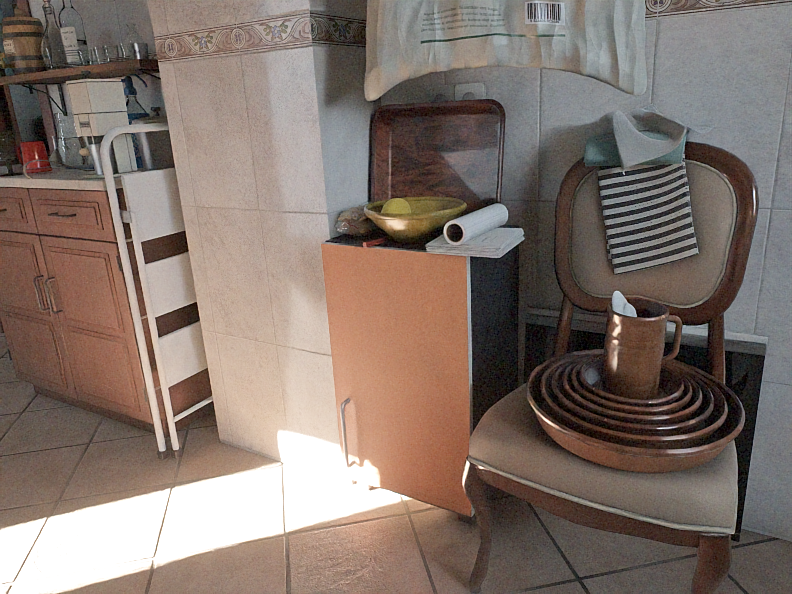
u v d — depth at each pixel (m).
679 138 1.223
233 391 1.950
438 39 1.222
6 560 1.565
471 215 1.347
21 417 2.321
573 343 1.591
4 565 1.548
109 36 2.185
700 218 1.247
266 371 1.840
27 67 2.232
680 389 1.154
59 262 2.026
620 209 1.327
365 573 1.452
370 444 1.641
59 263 2.028
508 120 1.529
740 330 1.394
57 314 2.148
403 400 1.536
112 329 1.988
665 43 1.305
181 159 1.761
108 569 1.513
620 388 1.176
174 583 1.456
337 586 1.418
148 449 2.046
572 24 1.143
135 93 2.096
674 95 1.325
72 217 1.911
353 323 1.547
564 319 1.444
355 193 1.642
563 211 1.417
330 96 1.503
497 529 1.573
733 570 1.397
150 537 1.619
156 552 1.565
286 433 1.876
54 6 2.292
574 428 1.123
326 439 1.791
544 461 1.140
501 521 1.602
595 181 1.365
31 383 2.403
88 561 1.544
